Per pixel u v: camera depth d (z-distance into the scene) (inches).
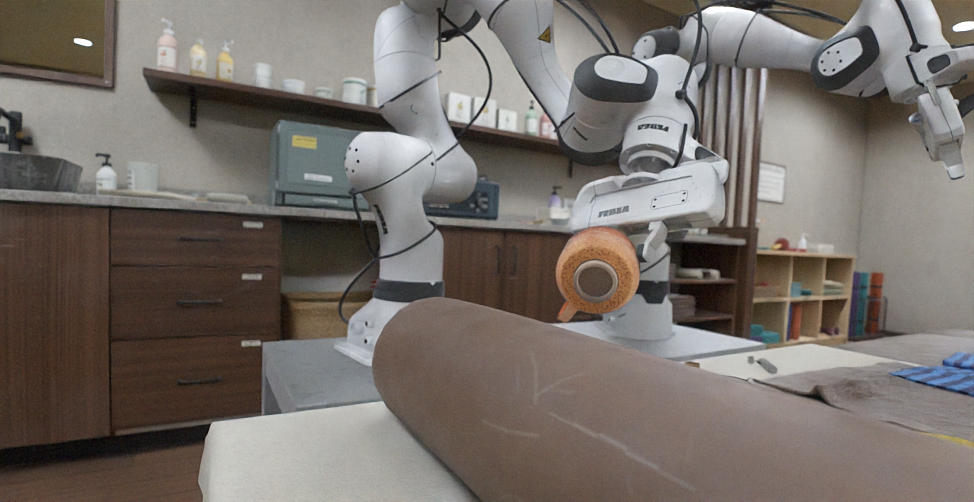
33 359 55.24
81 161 70.60
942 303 172.36
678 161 23.73
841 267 167.77
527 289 90.28
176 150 76.61
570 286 22.54
